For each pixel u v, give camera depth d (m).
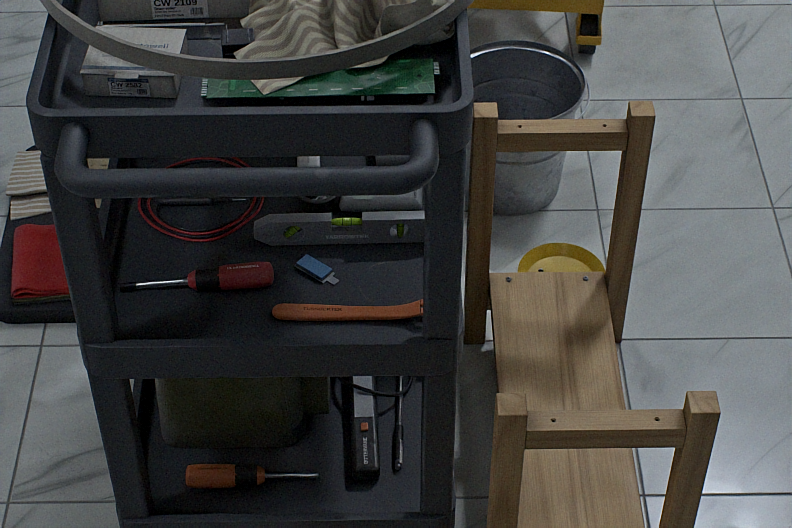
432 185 1.520
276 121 1.452
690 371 2.321
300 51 1.522
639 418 1.699
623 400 2.112
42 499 2.152
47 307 2.379
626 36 2.951
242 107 1.453
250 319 1.764
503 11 3.014
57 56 1.556
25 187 2.551
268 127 1.457
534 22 2.986
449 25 1.592
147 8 1.617
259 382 1.954
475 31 2.965
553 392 2.124
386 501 1.982
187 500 1.984
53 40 1.538
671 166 2.669
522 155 2.463
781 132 2.736
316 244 1.854
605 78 2.854
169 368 1.703
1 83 2.852
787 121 2.758
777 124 2.752
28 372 2.326
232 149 1.477
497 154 2.470
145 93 1.526
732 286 2.453
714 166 2.669
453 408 1.768
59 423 2.253
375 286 1.802
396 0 1.561
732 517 2.123
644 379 2.309
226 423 2.010
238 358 1.692
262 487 1.999
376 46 1.496
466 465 2.192
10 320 2.390
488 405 2.274
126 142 1.469
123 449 1.814
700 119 2.764
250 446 2.043
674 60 2.894
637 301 2.430
